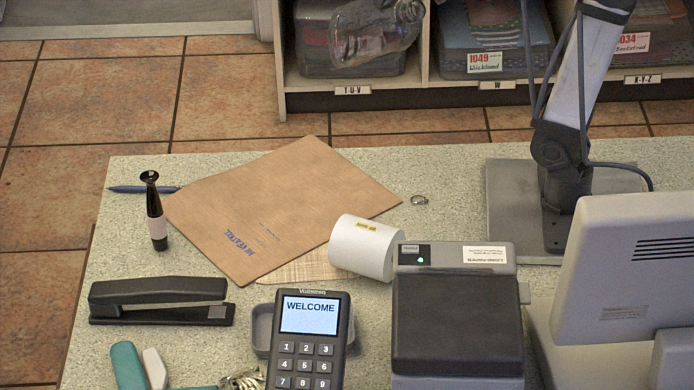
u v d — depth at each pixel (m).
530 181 1.720
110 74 3.650
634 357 1.406
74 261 2.990
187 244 1.652
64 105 3.526
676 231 1.185
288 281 1.586
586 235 1.180
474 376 1.309
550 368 1.396
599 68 1.498
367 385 1.443
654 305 1.293
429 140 3.349
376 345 1.494
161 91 3.572
